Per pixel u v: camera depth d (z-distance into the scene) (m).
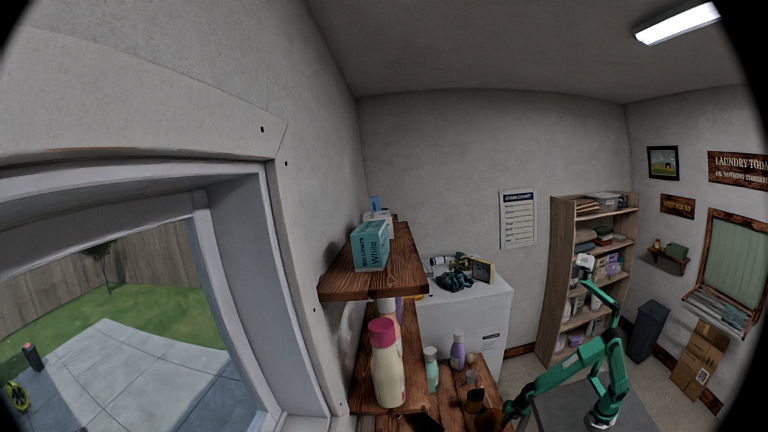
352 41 0.898
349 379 0.657
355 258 0.557
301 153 0.518
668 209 1.082
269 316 0.379
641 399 0.765
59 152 0.052
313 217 0.561
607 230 1.491
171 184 0.212
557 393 0.778
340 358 0.607
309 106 0.597
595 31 0.545
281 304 0.372
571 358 0.561
